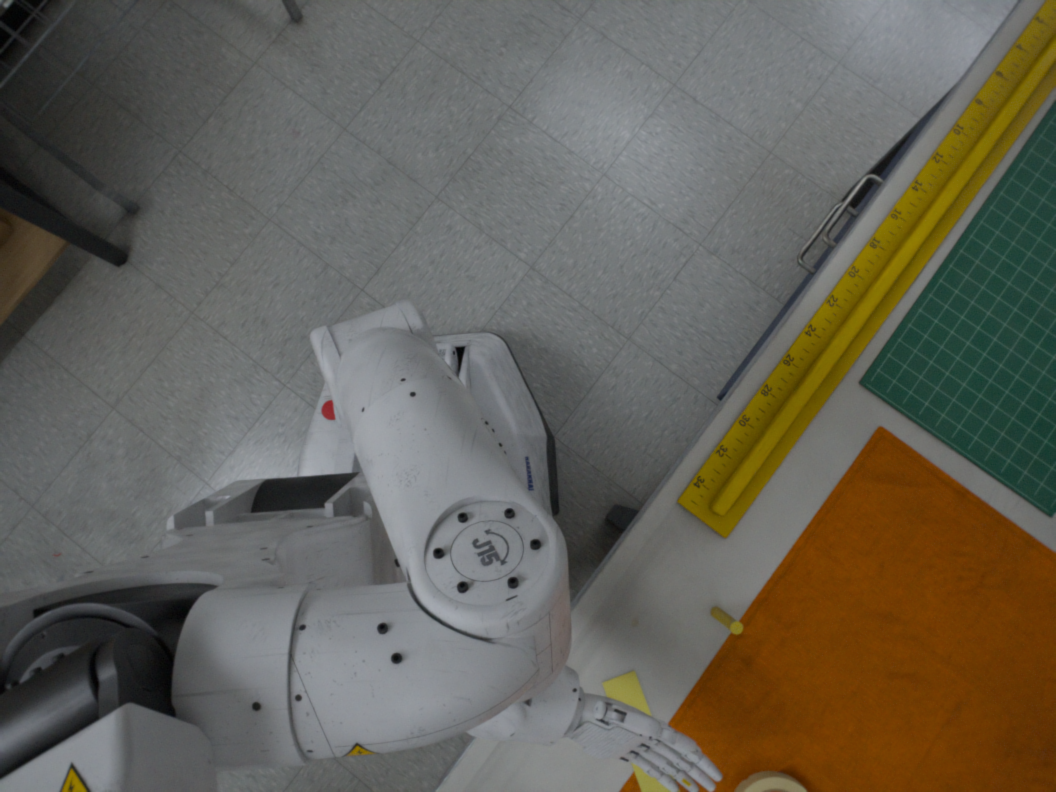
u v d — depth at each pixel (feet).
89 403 6.576
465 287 6.646
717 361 6.530
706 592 3.428
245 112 6.875
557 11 6.944
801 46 6.865
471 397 1.889
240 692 1.407
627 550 3.457
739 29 6.894
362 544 2.450
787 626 3.402
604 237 6.680
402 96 6.869
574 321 6.593
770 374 3.529
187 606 1.666
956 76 6.806
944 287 3.569
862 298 3.514
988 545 3.430
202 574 1.806
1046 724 3.333
